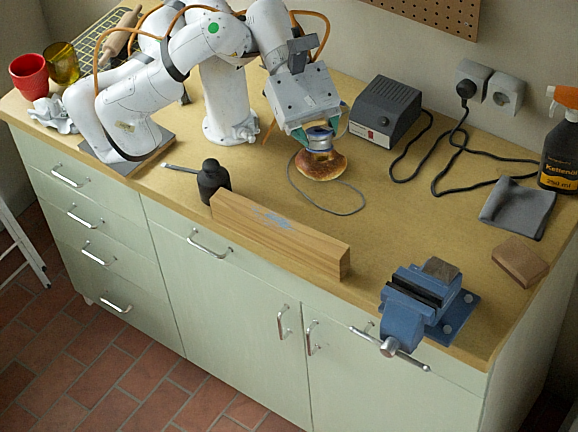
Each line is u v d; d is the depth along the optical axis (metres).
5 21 2.660
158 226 2.085
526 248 1.737
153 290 2.361
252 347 2.227
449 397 1.817
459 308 1.675
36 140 2.173
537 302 1.793
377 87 1.976
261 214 1.778
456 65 1.915
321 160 1.959
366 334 1.608
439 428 1.933
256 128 1.988
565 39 1.701
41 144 2.171
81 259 2.526
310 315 1.934
